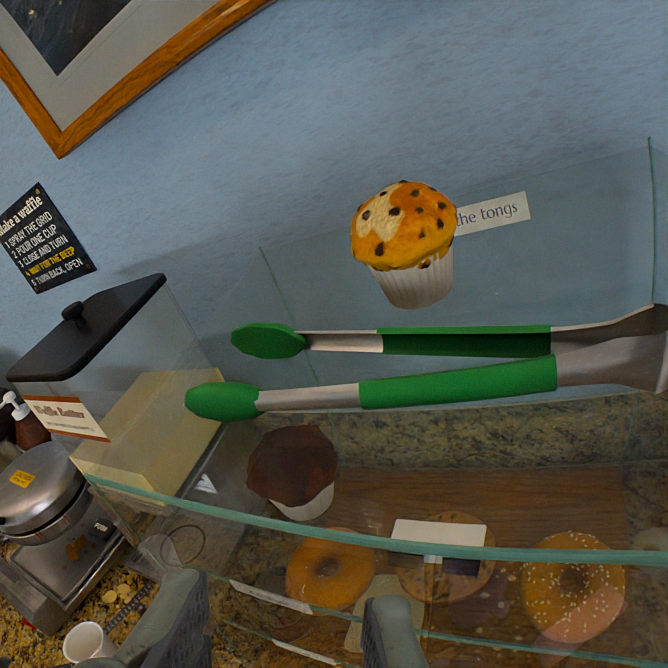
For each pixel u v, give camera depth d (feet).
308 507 0.836
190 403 0.814
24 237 2.798
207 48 1.252
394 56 0.832
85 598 2.205
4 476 2.644
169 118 1.560
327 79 1.042
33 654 1.987
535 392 0.300
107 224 2.215
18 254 2.983
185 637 0.281
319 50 0.995
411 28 0.734
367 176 1.147
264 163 1.407
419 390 0.443
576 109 0.446
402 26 0.751
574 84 0.414
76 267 2.620
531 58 0.488
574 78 0.405
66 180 2.205
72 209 2.325
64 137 1.890
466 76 0.692
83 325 1.819
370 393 0.507
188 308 2.191
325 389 0.577
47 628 1.991
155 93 1.523
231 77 1.271
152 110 1.587
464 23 0.595
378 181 1.127
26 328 3.676
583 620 0.280
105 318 1.707
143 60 1.376
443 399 0.416
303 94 1.134
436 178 0.959
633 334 0.185
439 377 0.420
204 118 1.457
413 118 0.909
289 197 1.421
